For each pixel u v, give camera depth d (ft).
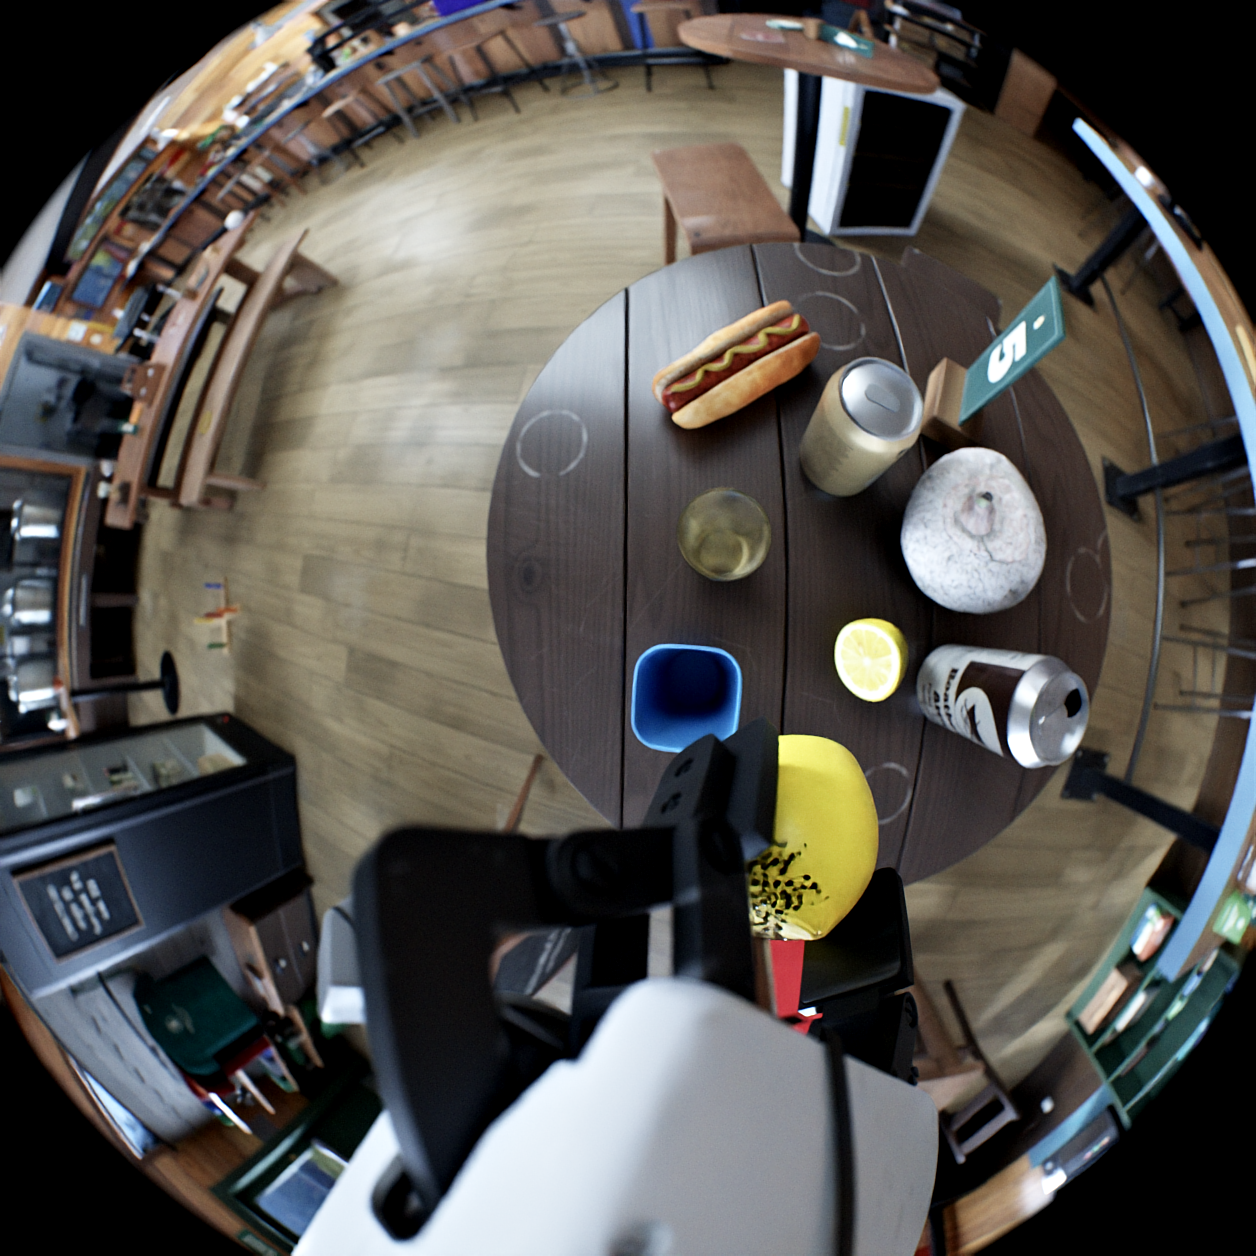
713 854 0.194
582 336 1.179
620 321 1.150
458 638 5.156
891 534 1.012
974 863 3.792
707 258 1.073
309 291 5.935
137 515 7.325
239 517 6.300
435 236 5.165
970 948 3.734
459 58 3.355
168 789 3.521
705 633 1.138
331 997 2.645
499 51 3.338
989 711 0.627
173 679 7.227
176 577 7.142
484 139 4.939
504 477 1.250
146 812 3.068
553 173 4.645
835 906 0.265
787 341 0.920
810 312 1.016
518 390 4.875
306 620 5.813
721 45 0.863
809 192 2.671
